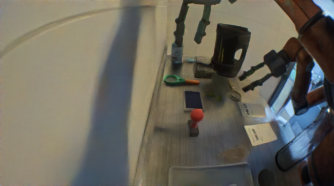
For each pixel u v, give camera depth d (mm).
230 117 382
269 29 609
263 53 726
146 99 286
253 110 403
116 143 122
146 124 302
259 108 411
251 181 198
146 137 256
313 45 82
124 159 145
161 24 450
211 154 283
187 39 737
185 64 669
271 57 334
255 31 641
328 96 83
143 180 198
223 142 309
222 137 323
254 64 792
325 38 56
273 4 491
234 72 557
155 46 357
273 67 333
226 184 212
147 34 236
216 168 245
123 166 139
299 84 307
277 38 632
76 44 56
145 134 262
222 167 244
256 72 831
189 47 770
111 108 112
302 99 342
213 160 269
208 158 274
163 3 439
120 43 118
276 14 528
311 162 208
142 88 239
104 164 92
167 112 395
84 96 70
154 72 383
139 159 215
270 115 383
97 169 79
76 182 50
